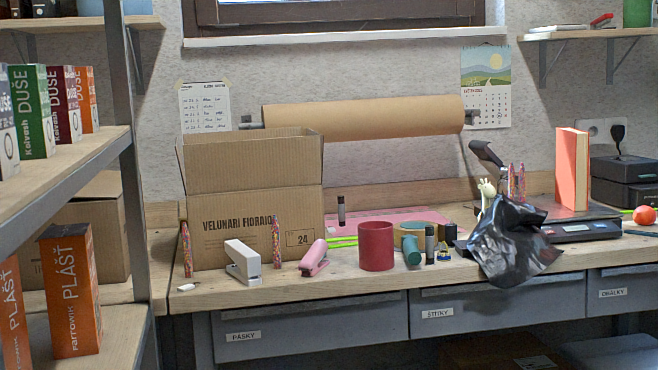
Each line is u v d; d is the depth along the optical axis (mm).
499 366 1848
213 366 1454
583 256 1521
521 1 2078
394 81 2045
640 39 2175
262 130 1741
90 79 1124
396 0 2126
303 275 1445
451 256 1543
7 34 1797
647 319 2302
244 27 2071
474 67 2080
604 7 2133
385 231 1445
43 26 1597
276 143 1499
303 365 2147
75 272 1064
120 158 1283
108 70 1886
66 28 1686
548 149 2180
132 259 1320
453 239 1608
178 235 1919
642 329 2335
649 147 2247
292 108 1839
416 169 2107
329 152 2045
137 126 1926
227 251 1490
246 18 2049
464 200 2135
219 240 1519
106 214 1432
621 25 2154
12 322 945
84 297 1074
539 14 2096
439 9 2157
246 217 1524
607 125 2158
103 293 1400
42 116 780
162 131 1942
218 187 1497
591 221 1653
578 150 1675
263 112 1829
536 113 2150
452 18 2163
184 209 1974
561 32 1887
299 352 1477
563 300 1579
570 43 2132
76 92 991
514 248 1485
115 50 1248
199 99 1945
